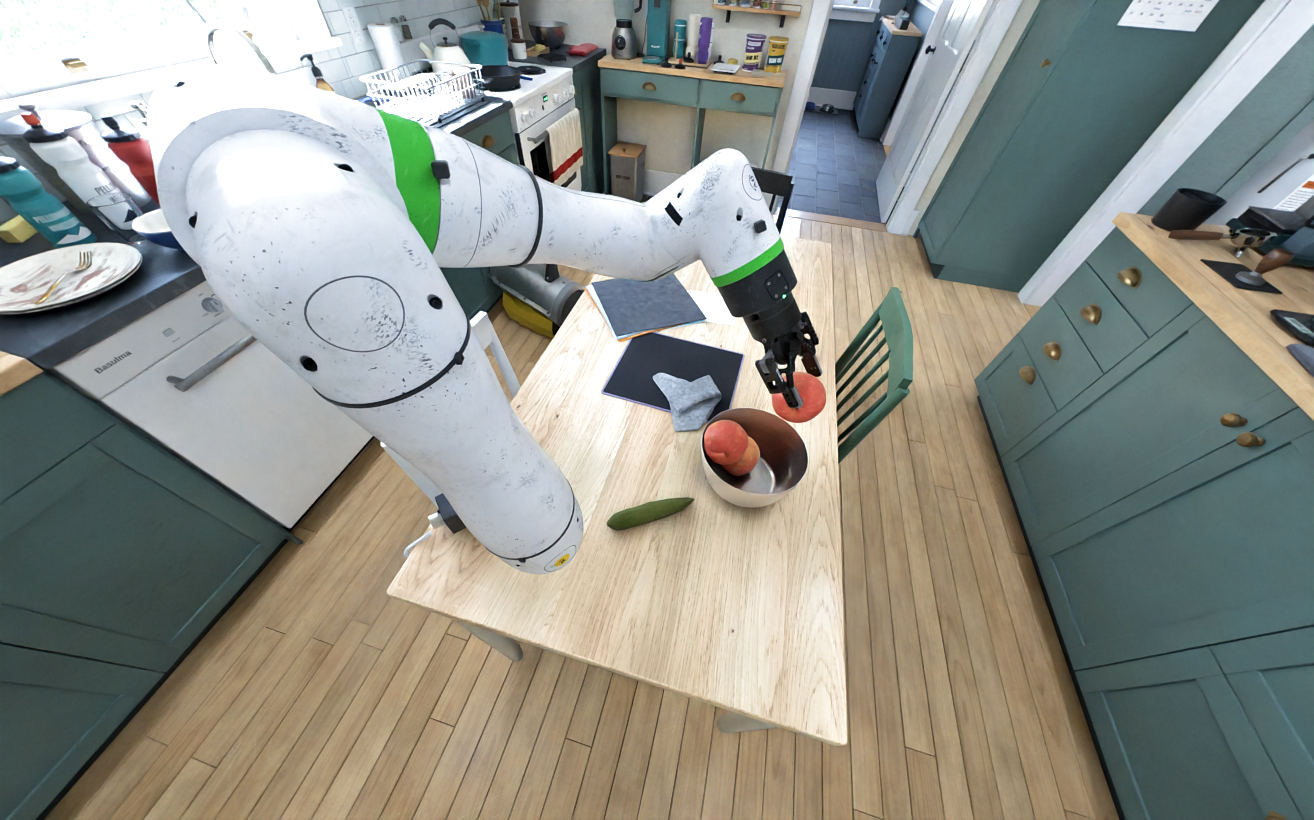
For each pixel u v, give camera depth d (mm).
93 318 845
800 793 1100
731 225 497
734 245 508
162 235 946
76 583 926
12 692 870
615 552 737
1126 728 1065
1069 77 1970
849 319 2469
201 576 1170
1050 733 1206
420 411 267
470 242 393
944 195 2786
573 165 2609
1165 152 1979
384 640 1292
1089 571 1252
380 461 1709
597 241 503
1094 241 2311
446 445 303
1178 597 1021
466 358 278
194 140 216
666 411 955
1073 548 1320
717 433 733
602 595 689
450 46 2037
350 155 259
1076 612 1263
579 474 838
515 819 1047
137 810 1031
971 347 2344
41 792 943
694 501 809
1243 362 995
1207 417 1048
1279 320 989
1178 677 978
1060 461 1441
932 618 1398
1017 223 2452
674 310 1195
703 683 615
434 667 1251
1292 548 851
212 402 1093
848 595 1435
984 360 2275
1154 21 1783
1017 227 2466
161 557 1069
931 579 1483
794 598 699
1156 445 1150
